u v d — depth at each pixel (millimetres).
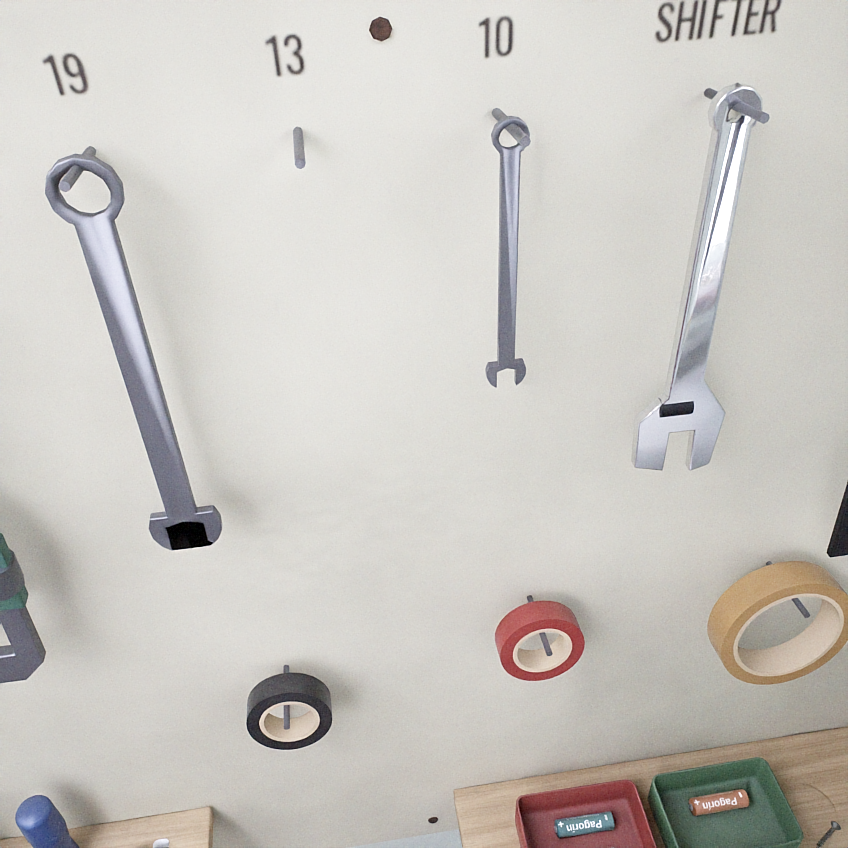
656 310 469
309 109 374
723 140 376
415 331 456
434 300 445
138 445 477
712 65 388
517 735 731
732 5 372
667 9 369
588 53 376
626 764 784
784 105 405
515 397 494
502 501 547
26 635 502
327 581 572
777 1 373
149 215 394
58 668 589
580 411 508
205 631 586
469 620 621
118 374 446
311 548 550
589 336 474
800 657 637
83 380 445
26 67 348
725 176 387
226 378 457
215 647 599
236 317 435
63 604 550
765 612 668
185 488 456
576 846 726
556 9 363
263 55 358
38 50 344
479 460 522
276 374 460
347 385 472
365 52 363
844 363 514
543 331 468
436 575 584
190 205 394
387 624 610
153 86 359
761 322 485
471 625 625
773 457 557
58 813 658
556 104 389
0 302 411
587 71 381
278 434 487
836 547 538
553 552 586
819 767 774
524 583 603
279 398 471
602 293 457
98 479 489
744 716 766
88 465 481
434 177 402
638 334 478
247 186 392
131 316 389
